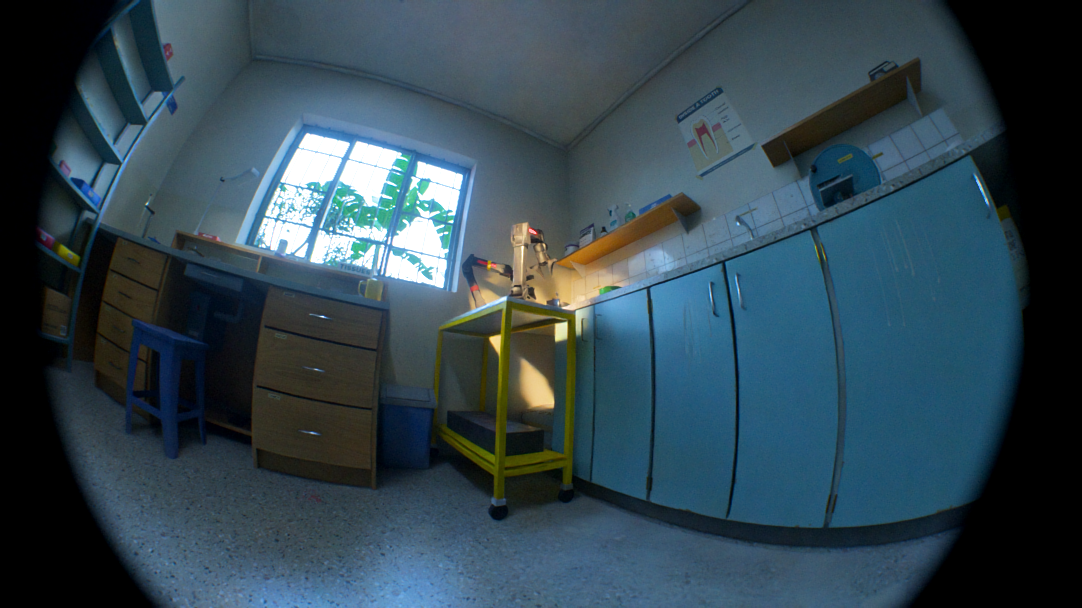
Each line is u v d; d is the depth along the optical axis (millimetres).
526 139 2662
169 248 526
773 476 425
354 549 421
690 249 1454
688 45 1527
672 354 827
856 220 371
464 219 2135
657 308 923
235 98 1162
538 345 2061
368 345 997
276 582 172
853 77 518
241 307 956
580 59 1879
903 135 347
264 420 672
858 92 443
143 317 387
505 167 2413
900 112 329
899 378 217
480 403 1710
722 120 1321
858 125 571
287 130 1439
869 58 381
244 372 997
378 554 437
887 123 417
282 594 151
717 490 542
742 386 595
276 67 1400
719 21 1235
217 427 704
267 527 328
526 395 1899
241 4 647
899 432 172
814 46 671
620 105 2250
